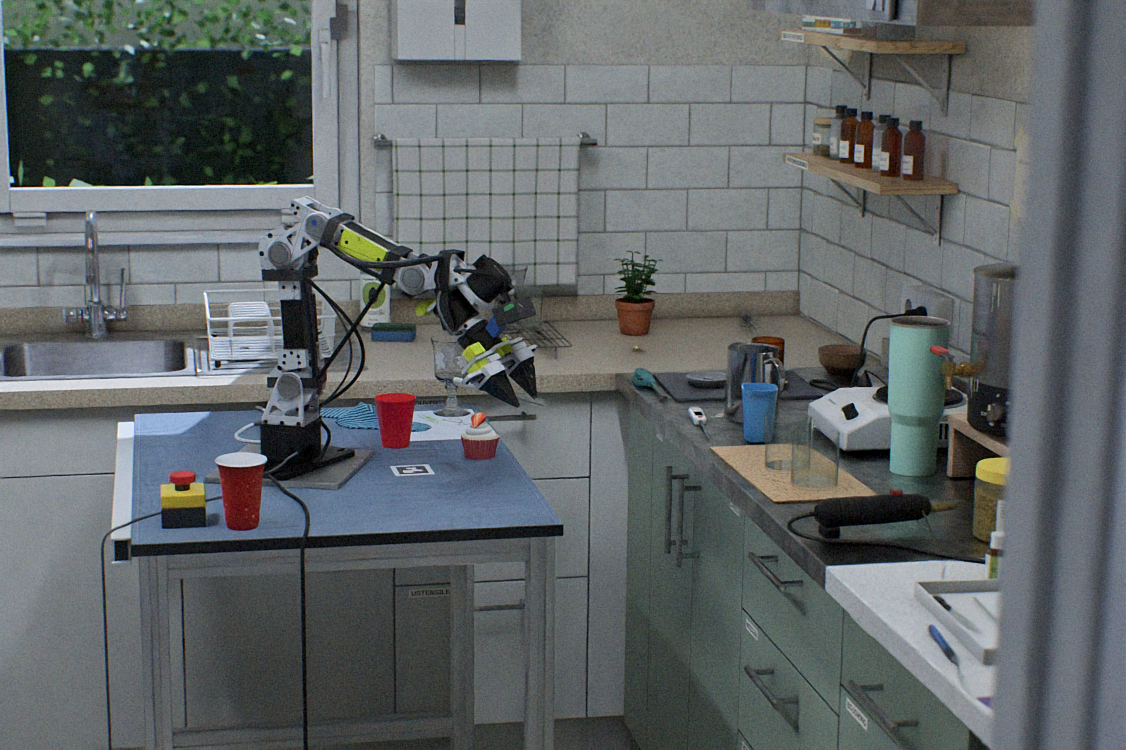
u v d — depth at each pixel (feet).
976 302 10.206
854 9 9.918
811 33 13.441
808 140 15.366
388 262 10.422
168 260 14.691
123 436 11.951
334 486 10.768
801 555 9.562
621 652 13.998
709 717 11.705
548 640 10.330
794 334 14.904
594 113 15.098
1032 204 3.930
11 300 14.525
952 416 10.699
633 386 13.024
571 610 13.854
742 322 15.372
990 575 8.858
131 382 12.961
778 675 10.322
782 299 15.667
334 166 14.851
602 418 13.597
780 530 9.884
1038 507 3.873
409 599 13.599
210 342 13.460
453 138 14.696
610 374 13.437
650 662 13.139
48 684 13.221
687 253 15.479
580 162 15.153
